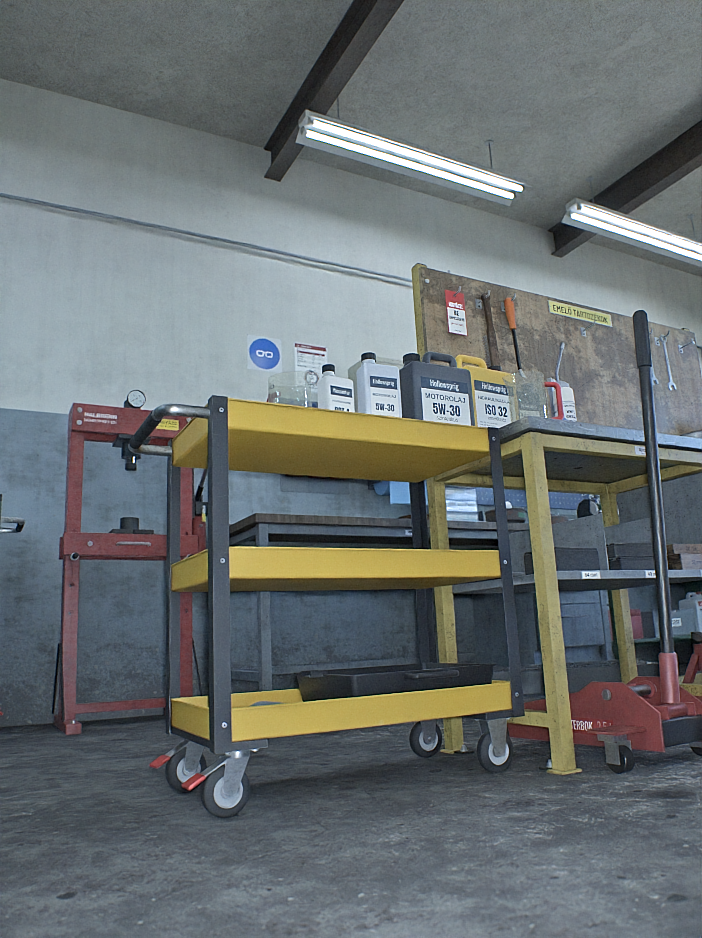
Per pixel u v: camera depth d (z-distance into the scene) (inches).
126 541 127.37
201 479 137.87
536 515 69.80
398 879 38.71
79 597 135.77
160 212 161.60
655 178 188.81
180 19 139.09
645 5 140.12
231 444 65.54
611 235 202.56
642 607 205.56
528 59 153.71
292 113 166.60
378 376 70.74
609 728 64.72
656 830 44.73
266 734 56.01
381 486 167.10
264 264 171.47
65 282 147.83
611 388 103.67
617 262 235.69
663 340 112.12
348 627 160.74
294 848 45.48
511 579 70.39
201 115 166.19
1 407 136.62
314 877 39.68
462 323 91.16
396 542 164.66
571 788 58.23
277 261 173.38
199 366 157.84
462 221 205.90
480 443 72.72
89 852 46.03
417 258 194.62
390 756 79.30
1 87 150.28
